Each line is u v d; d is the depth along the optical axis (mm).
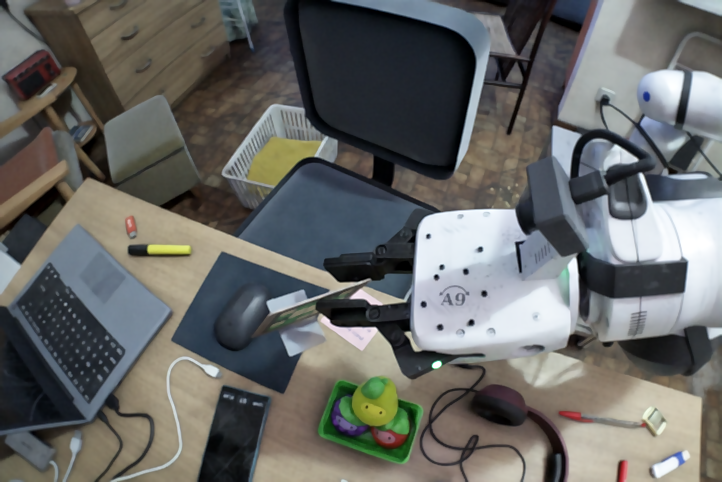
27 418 351
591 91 1609
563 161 932
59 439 431
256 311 522
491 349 218
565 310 203
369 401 397
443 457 450
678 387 1142
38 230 800
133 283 562
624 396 478
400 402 445
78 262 581
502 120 1891
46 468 402
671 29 1168
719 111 482
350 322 268
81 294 548
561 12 2470
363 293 574
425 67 644
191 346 524
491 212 253
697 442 427
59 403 422
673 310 175
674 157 1497
